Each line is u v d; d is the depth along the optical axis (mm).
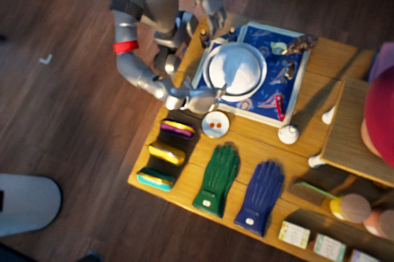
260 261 1559
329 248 824
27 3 2266
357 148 678
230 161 945
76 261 1523
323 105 968
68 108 1963
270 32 1067
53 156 1879
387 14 1864
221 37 1086
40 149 1905
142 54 2008
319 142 936
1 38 2140
